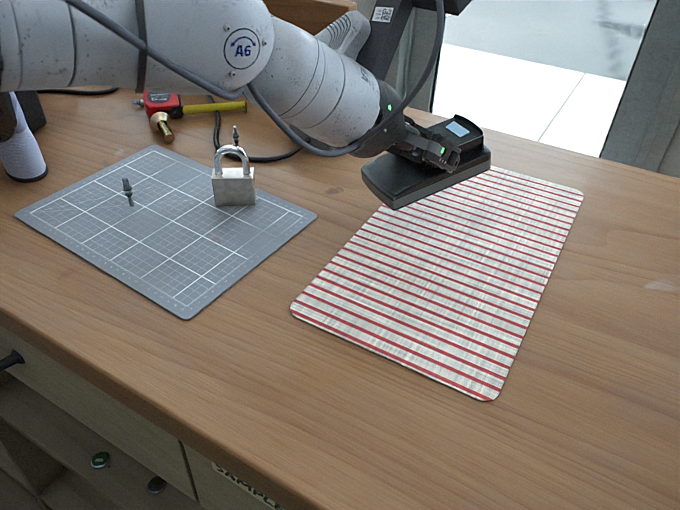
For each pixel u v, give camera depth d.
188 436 0.468
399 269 0.607
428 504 0.409
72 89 0.956
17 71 0.285
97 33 0.298
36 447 1.258
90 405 0.611
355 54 0.501
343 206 0.701
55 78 0.303
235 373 0.497
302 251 0.631
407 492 0.415
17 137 0.690
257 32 0.342
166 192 0.714
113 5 0.298
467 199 0.715
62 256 0.617
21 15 0.273
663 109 1.795
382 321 0.547
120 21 0.302
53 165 0.764
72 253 0.621
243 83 0.362
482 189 0.734
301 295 0.573
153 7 0.308
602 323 0.552
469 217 0.684
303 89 0.414
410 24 2.160
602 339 0.536
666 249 0.644
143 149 0.798
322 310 0.557
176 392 0.481
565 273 0.609
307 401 0.476
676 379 0.501
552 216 0.689
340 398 0.478
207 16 0.321
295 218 0.676
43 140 0.817
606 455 0.442
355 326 0.541
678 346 0.531
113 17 0.299
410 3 0.488
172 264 0.606
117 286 0.581
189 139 0.828
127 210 0.682
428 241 0.646
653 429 0.461
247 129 0.856
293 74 0.405
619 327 0.548
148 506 0.937
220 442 0.445
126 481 0.970
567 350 0.525
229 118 0.883
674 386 0.495
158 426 0.495
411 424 0.460
